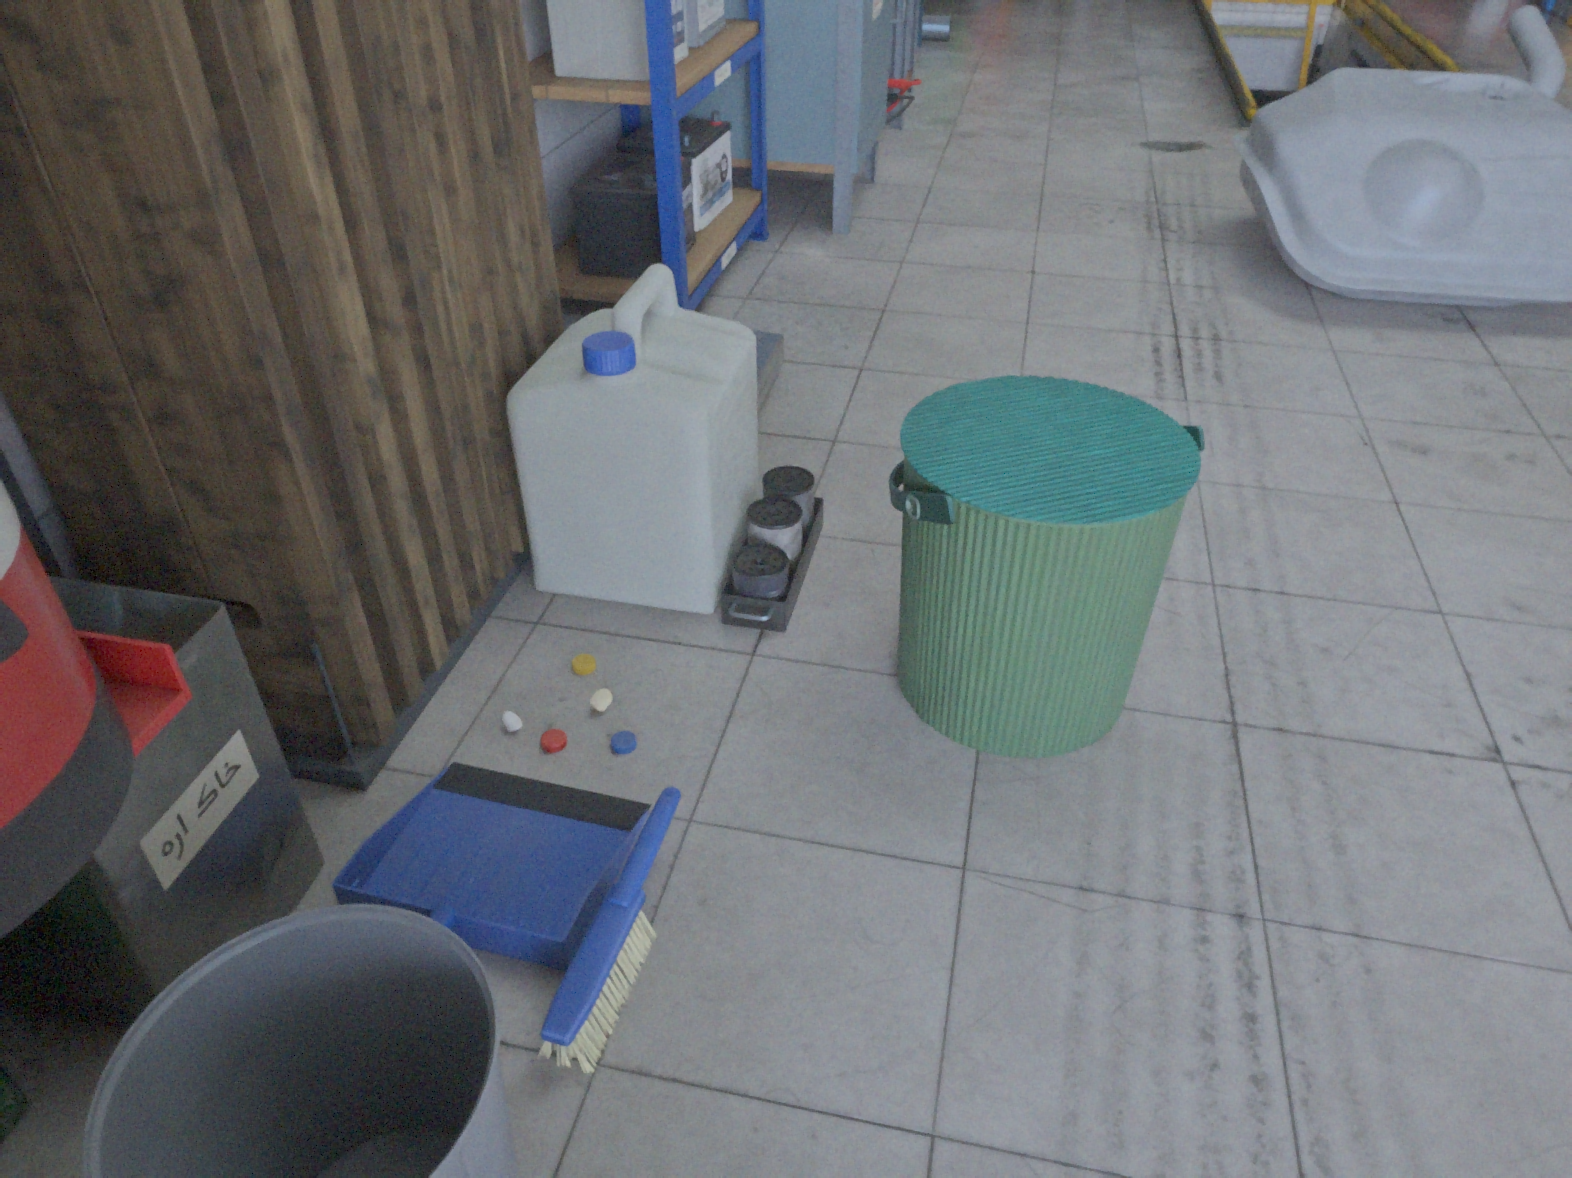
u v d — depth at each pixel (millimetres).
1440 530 1640
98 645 429
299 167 975
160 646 423
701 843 1160
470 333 1301
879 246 2596
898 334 2196
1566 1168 895
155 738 870
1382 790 1224
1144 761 1258
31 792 342
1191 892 1112
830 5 2376
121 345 971
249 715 981
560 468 1359
